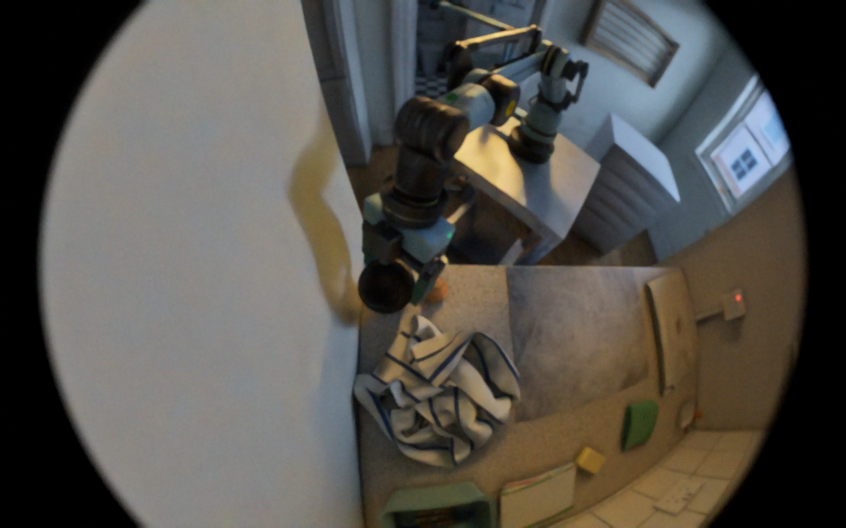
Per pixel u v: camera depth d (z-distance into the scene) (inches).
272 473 3.57
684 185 42.74
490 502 8.35
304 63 5.08
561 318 16.19
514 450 12.33
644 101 37.70
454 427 12.30
